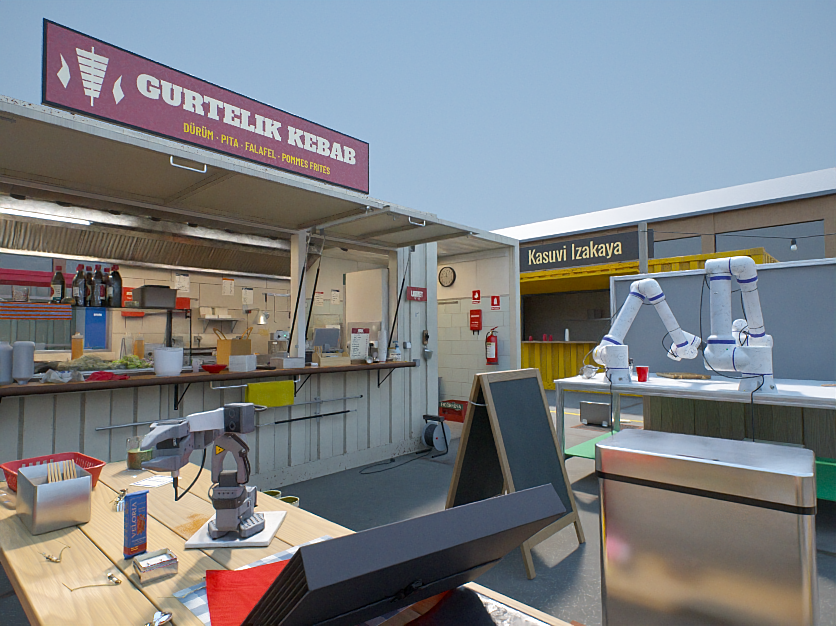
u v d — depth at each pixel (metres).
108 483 1.340
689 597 1.126
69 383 2.578
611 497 1.240
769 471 1.034
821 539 2.804
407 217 3.683
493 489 3.020
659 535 1.168
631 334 4.740
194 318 5.780
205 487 1.294
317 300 7.065
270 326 6.504
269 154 3.798
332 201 3.234
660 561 1.165
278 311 6.599
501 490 3.097
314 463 4.019
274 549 0.914
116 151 2.363
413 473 4.133
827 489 2.957
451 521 0.520
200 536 0.950
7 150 2.361
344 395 4.294
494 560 0.688
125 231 4.900
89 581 0.804
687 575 1.129
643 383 3.604
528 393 2.832
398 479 3.962
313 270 7.037
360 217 3.559
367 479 3.968
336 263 7.345
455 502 2.738
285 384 3.547
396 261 4.809
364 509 3.283
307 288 6.951
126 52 3.091
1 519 1.085
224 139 3.536
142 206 3.145
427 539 0.494
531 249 10.867
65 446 2.820
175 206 3.238
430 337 5.132
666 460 1.157
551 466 2.762
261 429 3.690
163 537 0.975
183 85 3.339
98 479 1.384
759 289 4.071
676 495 1.148
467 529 0.522
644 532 1.189
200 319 5.740
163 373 2.975
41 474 1.160
